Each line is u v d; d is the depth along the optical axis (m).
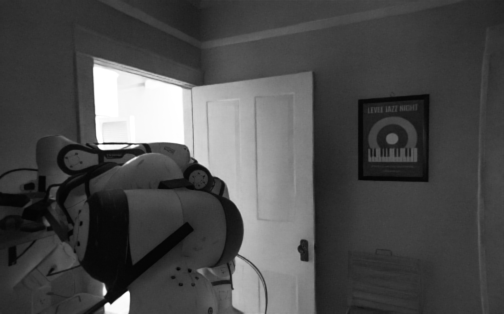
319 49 2.094
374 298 1.980
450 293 1.869
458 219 1.829
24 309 1.330
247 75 2.317
